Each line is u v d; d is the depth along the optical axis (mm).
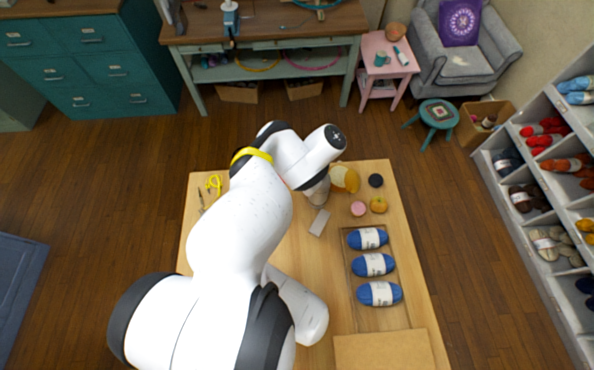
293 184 588
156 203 1931
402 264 956
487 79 2000
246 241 292
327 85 2513
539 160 1557
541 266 1564
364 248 936
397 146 2155
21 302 1569
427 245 1757
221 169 2067
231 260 282
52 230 1839
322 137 580
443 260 1708
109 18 1594
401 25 2062
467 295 1605
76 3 1571
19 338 1523
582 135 1291
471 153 2113
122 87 2055
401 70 1918
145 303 282
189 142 2201
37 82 1956
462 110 2136
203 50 1781
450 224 1826
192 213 1063
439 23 2048
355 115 2324
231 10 1633
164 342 255
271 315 268
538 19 1823
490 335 1502
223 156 2127
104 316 1573
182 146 2181
